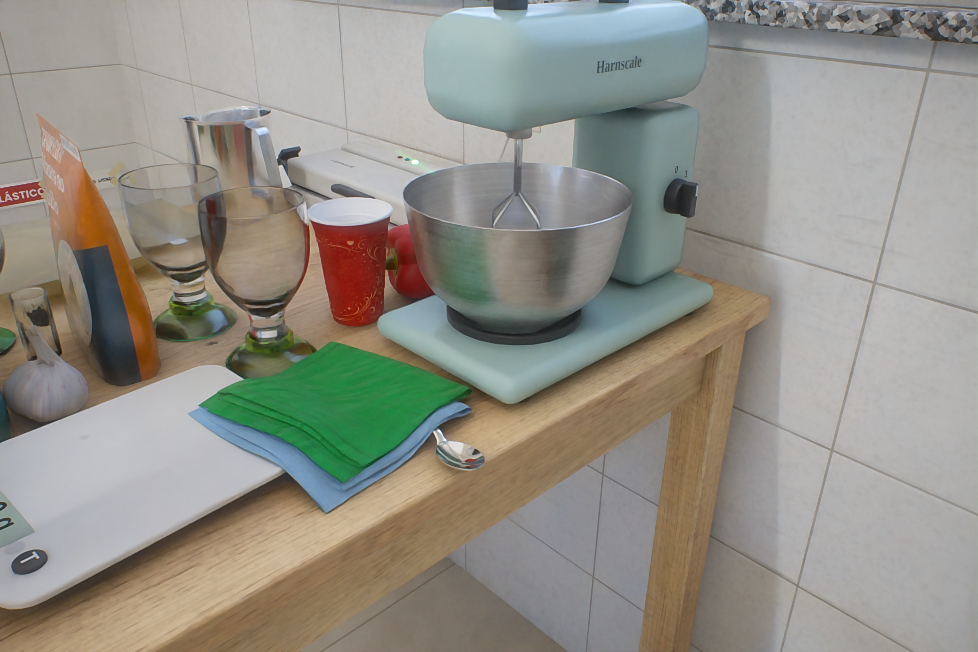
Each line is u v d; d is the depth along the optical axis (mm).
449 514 603
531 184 750
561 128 988
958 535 776
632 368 683
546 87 562
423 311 713
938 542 794
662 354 707
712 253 883
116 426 561
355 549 493
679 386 808
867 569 863
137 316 632
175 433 554
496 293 608
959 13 605
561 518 1234
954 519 774
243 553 473
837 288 789
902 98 692
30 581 426
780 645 987
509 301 611
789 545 929
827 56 727
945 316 722
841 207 761
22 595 417
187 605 436
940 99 671
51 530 463
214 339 723
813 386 842
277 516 503
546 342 661
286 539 484
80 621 425
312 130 1416
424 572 1498
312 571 473
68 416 573
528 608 1382
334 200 752
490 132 1083
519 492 662
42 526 466
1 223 1908
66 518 473
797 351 843
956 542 780
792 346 846
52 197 648
